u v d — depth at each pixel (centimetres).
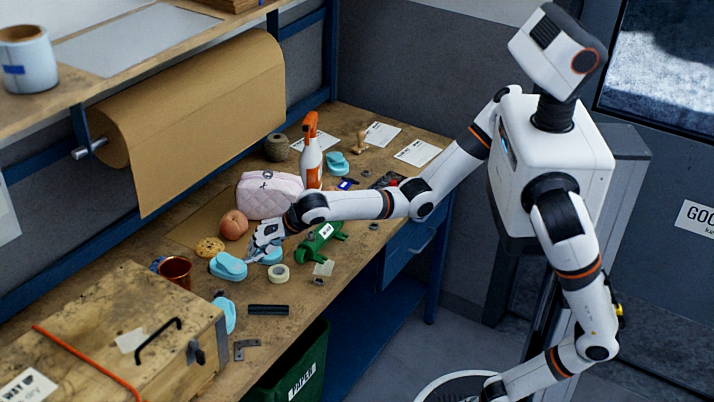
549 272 175.2
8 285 159.0
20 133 147.3
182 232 187.8
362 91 255.7
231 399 143.7
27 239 159.1
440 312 288.0
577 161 132.1
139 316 137.3
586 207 126.5
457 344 273.8
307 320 163.2
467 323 283.3
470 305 280.6
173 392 134.2
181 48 140.4
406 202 165.3
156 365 127.3
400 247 212.5
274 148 213.8
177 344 131.6
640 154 140.0
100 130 146.0
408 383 257.2
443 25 223.1
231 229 180.9
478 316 281.2
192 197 201.2
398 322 258.1
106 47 138.3
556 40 125.6
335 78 248.0
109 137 145.4
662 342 253.4
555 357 150.9
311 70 240.6
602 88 219.7
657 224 230.8
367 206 159.0
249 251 162.8
